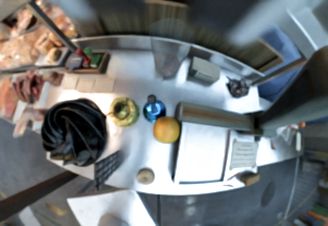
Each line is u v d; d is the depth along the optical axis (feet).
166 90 0.974
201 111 0.771
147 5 0.625
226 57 0.922
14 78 1.142
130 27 0.891
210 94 1.024
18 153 2.295
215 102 1.015
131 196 0.973
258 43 0.732
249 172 0.924
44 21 0.345
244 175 0.904
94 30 0.865
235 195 3.443
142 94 0.942
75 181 2.809
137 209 0.943
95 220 0.810
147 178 0.792
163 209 3.075
